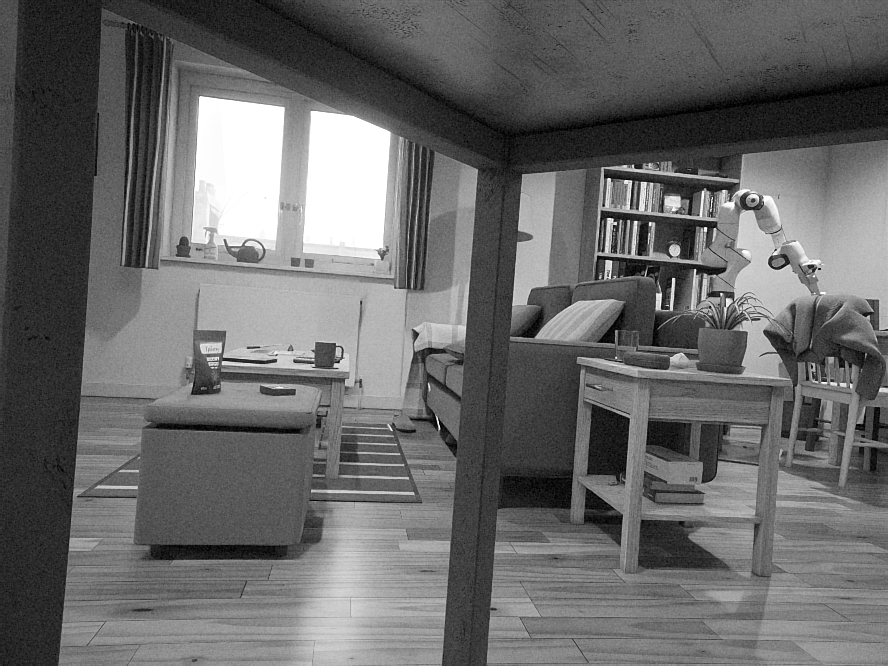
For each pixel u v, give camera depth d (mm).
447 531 1935
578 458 2096
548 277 4423
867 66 358
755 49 345
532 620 1404
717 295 3558
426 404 3912
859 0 292
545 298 3381
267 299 4062
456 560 542
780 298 4697
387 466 2672
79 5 259
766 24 317
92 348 3983
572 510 2114
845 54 345
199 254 4215
